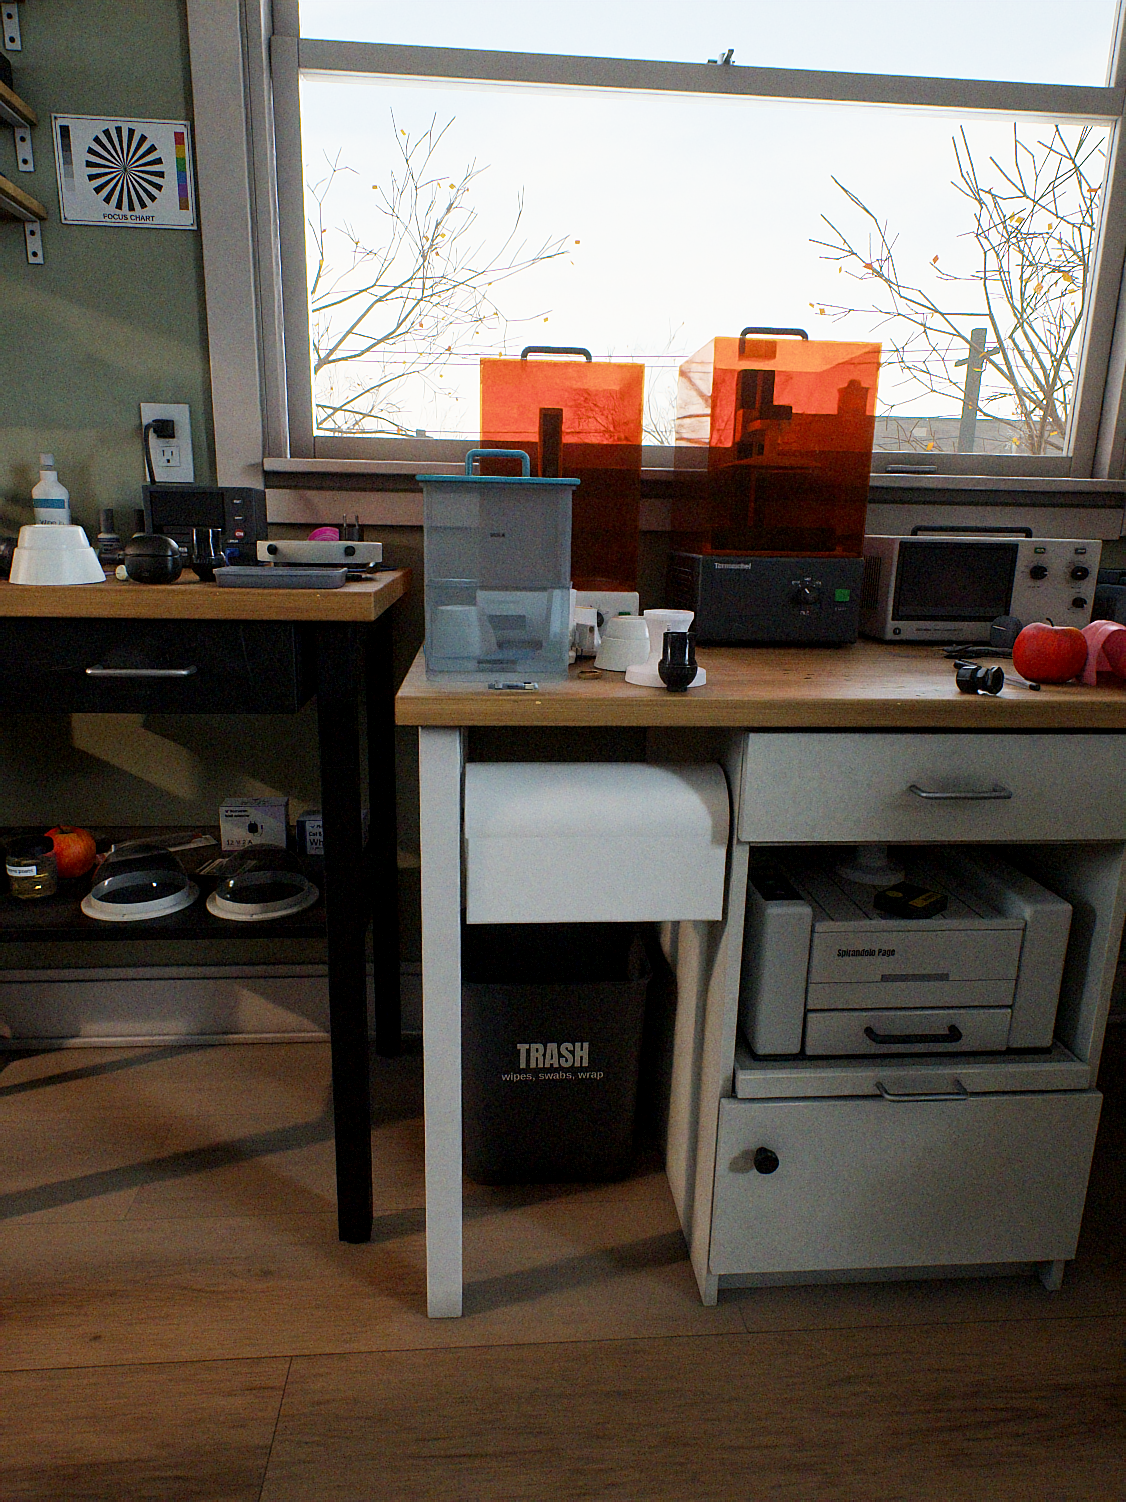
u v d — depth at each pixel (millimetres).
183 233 1380
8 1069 1580
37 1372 1026
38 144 1340
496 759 1607
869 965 1060
